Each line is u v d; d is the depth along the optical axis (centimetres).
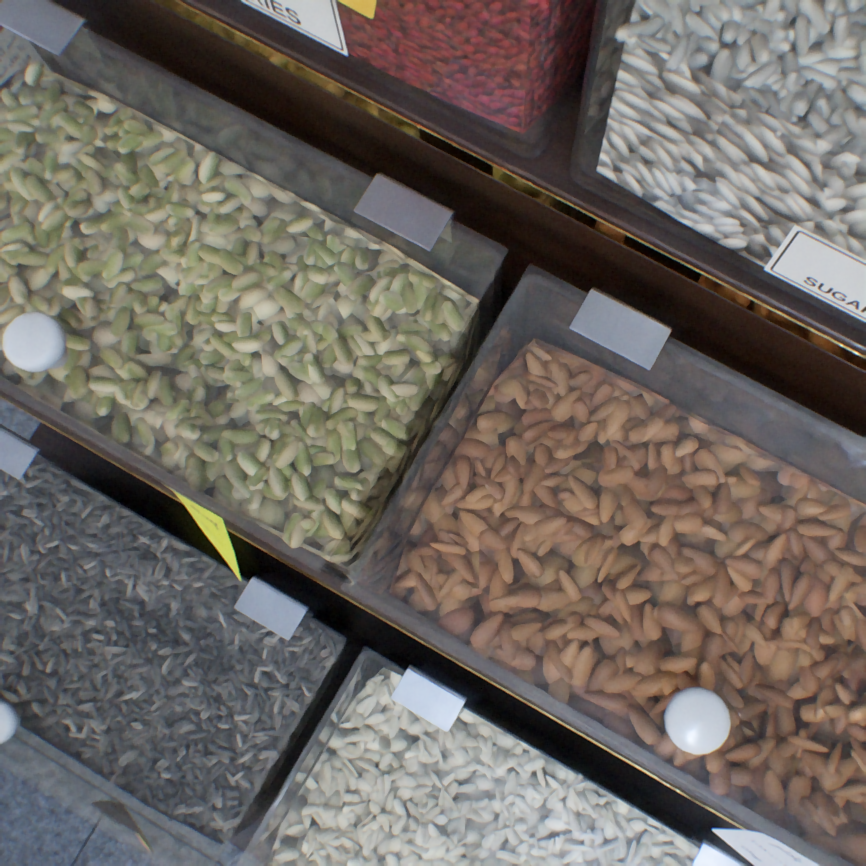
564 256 47.9
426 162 46.4
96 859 127.1
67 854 127.3
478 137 42.7
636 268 44.9
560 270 49.7
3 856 127.2
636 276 45.7
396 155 47.5
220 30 44.8
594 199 42.1
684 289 44.3
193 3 44.2
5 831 127.9
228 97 52.0
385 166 49.4
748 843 46.4
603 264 46.4
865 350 40.8
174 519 79.7
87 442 60.5
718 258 41.6
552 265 49.7
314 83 44.7
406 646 77.6
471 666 57.7
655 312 48.3
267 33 43.8
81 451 80.9
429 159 46.0
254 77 48.0
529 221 46.4
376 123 45.5
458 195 47.9
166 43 49.8
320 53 43.6
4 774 129.3
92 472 80.5
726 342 47.1
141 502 80.0
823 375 44.8
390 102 43.1
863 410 46.0
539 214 45.1
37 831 127.8
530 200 44.3
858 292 37.9
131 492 80.2
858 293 37.9
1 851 127.3
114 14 50.0
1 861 127.1
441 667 77.3
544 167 42.4
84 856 127.2
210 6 44.1
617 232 42.4
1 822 128.1
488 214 48.1
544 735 76.2
